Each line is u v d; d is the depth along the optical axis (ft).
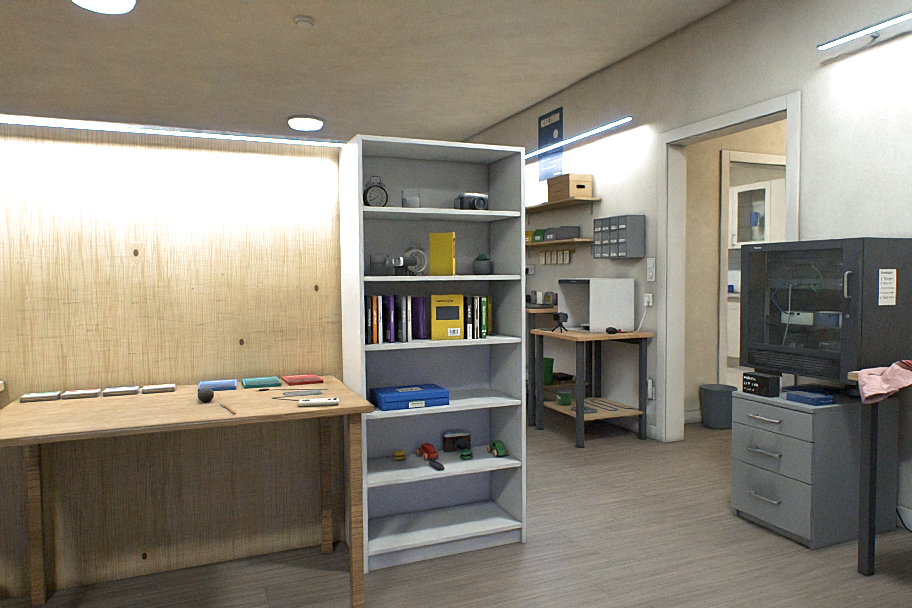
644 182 14.478
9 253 7.311
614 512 9.959
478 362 9.595
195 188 8.046
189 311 8.080
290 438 8.642
